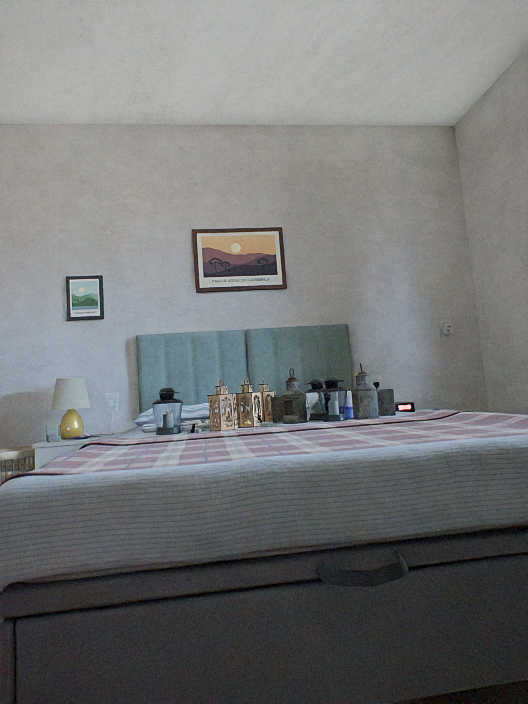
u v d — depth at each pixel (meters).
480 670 0.930
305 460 0.948
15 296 2.842
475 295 3.218
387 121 3.236
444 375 3.132
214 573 0.888
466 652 0.931
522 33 2.495
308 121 3.168
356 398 2.069
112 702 0.841
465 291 3.221
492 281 3.025
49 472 0.940
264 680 0.877
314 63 2.610
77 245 2.924
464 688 0.924
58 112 2.880
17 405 2.773
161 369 2.836
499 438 1.029
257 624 0.887
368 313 3.114
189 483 0.893
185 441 1.550
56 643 0.840
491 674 0.932
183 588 0.878
